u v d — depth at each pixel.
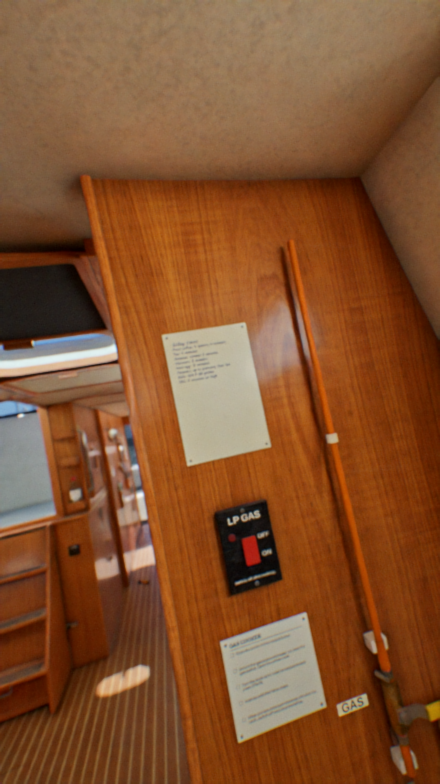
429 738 0.571
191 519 0.532
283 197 0.605
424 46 0.429
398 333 0.624
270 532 0.540
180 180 0.574
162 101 0.441
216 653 0.523
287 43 0.399
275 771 0.525
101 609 2.976
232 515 0.532
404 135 0.536
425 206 0.552
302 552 0.559
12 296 0.843
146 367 0.539
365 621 0.568
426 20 0.402
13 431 4.067
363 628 0.567
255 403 0.563
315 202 0.615
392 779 0.555
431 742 0.571
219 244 0.577
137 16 0.356
